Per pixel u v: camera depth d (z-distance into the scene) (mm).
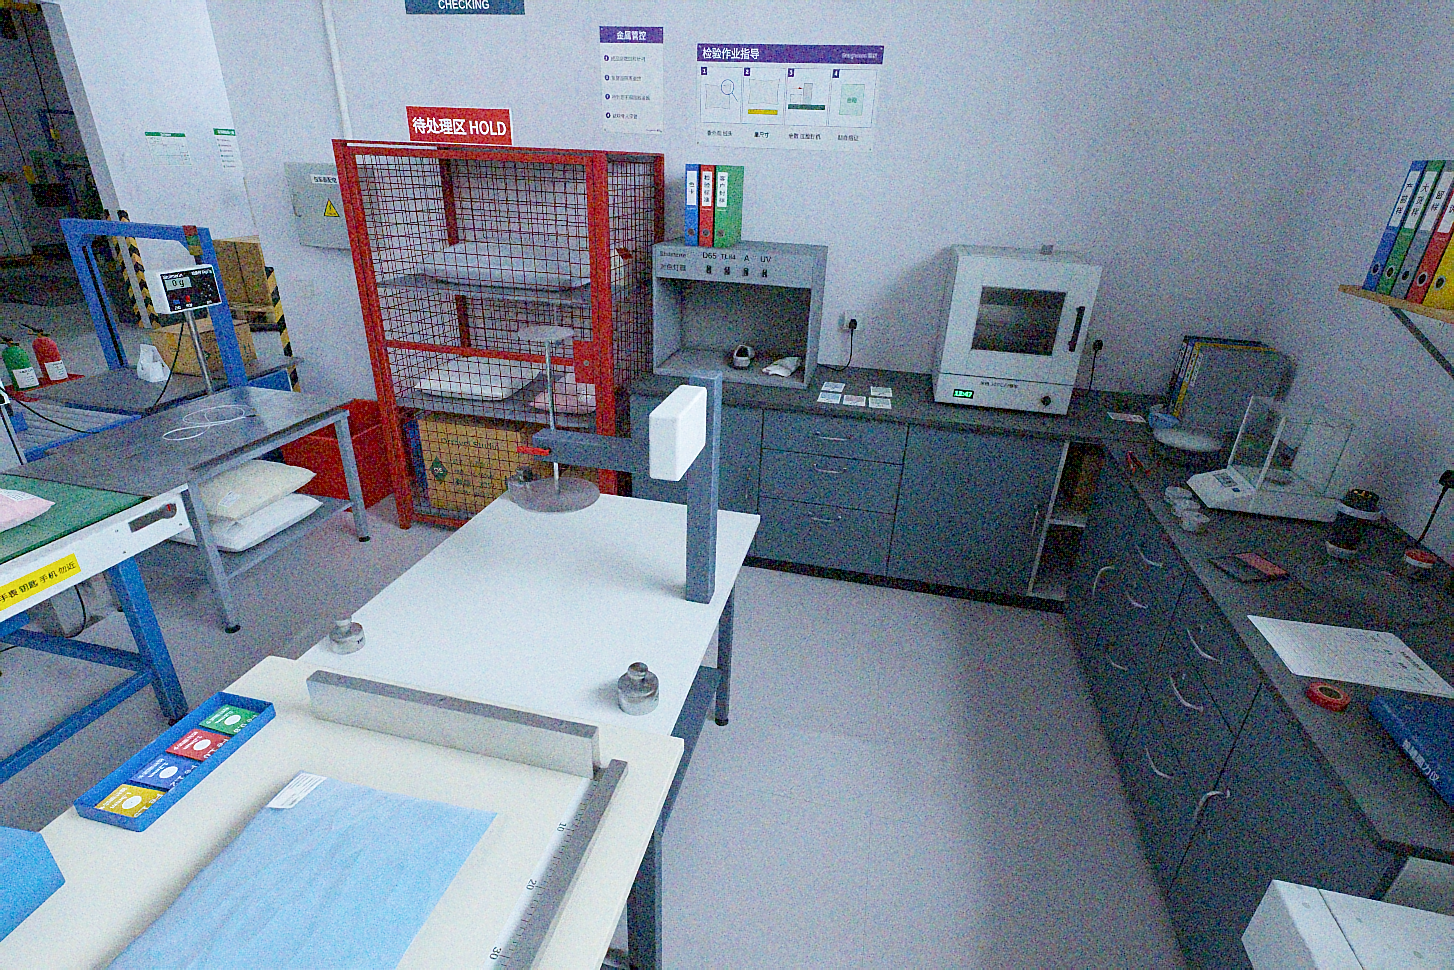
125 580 2091
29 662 2577
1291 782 1364
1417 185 1767
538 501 1669
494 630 1584
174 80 6915
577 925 967
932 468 2918
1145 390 3242
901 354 3421
